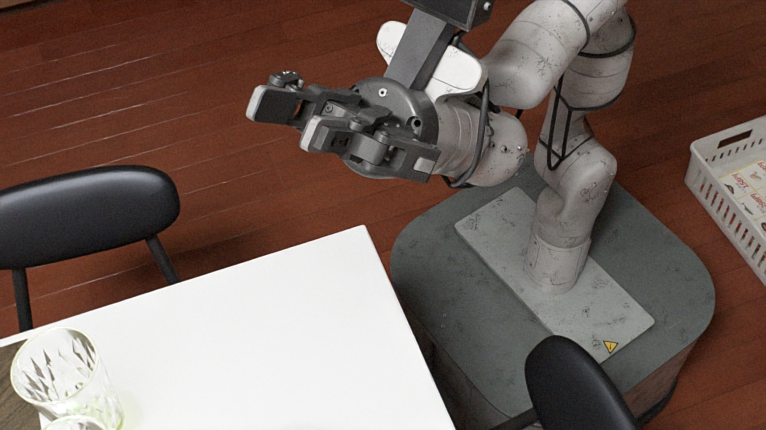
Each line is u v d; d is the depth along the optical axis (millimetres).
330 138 526
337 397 957
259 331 1006
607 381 979
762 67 2202
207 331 1007
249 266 1057
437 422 939
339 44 2275
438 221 1581
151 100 2171
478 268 1522
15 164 2060
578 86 1088
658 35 2275
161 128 2118
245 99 2168
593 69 1058
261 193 1999
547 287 1461
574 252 1376
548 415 1028
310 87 592
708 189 1973
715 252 1887
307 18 2334
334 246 1071
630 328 1438
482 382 1398
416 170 584
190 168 2045
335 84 2193
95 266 1892
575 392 998
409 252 1543
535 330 1450
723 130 1929
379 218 1953
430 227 1573
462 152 721
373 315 1015
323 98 591
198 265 1889
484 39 2277
